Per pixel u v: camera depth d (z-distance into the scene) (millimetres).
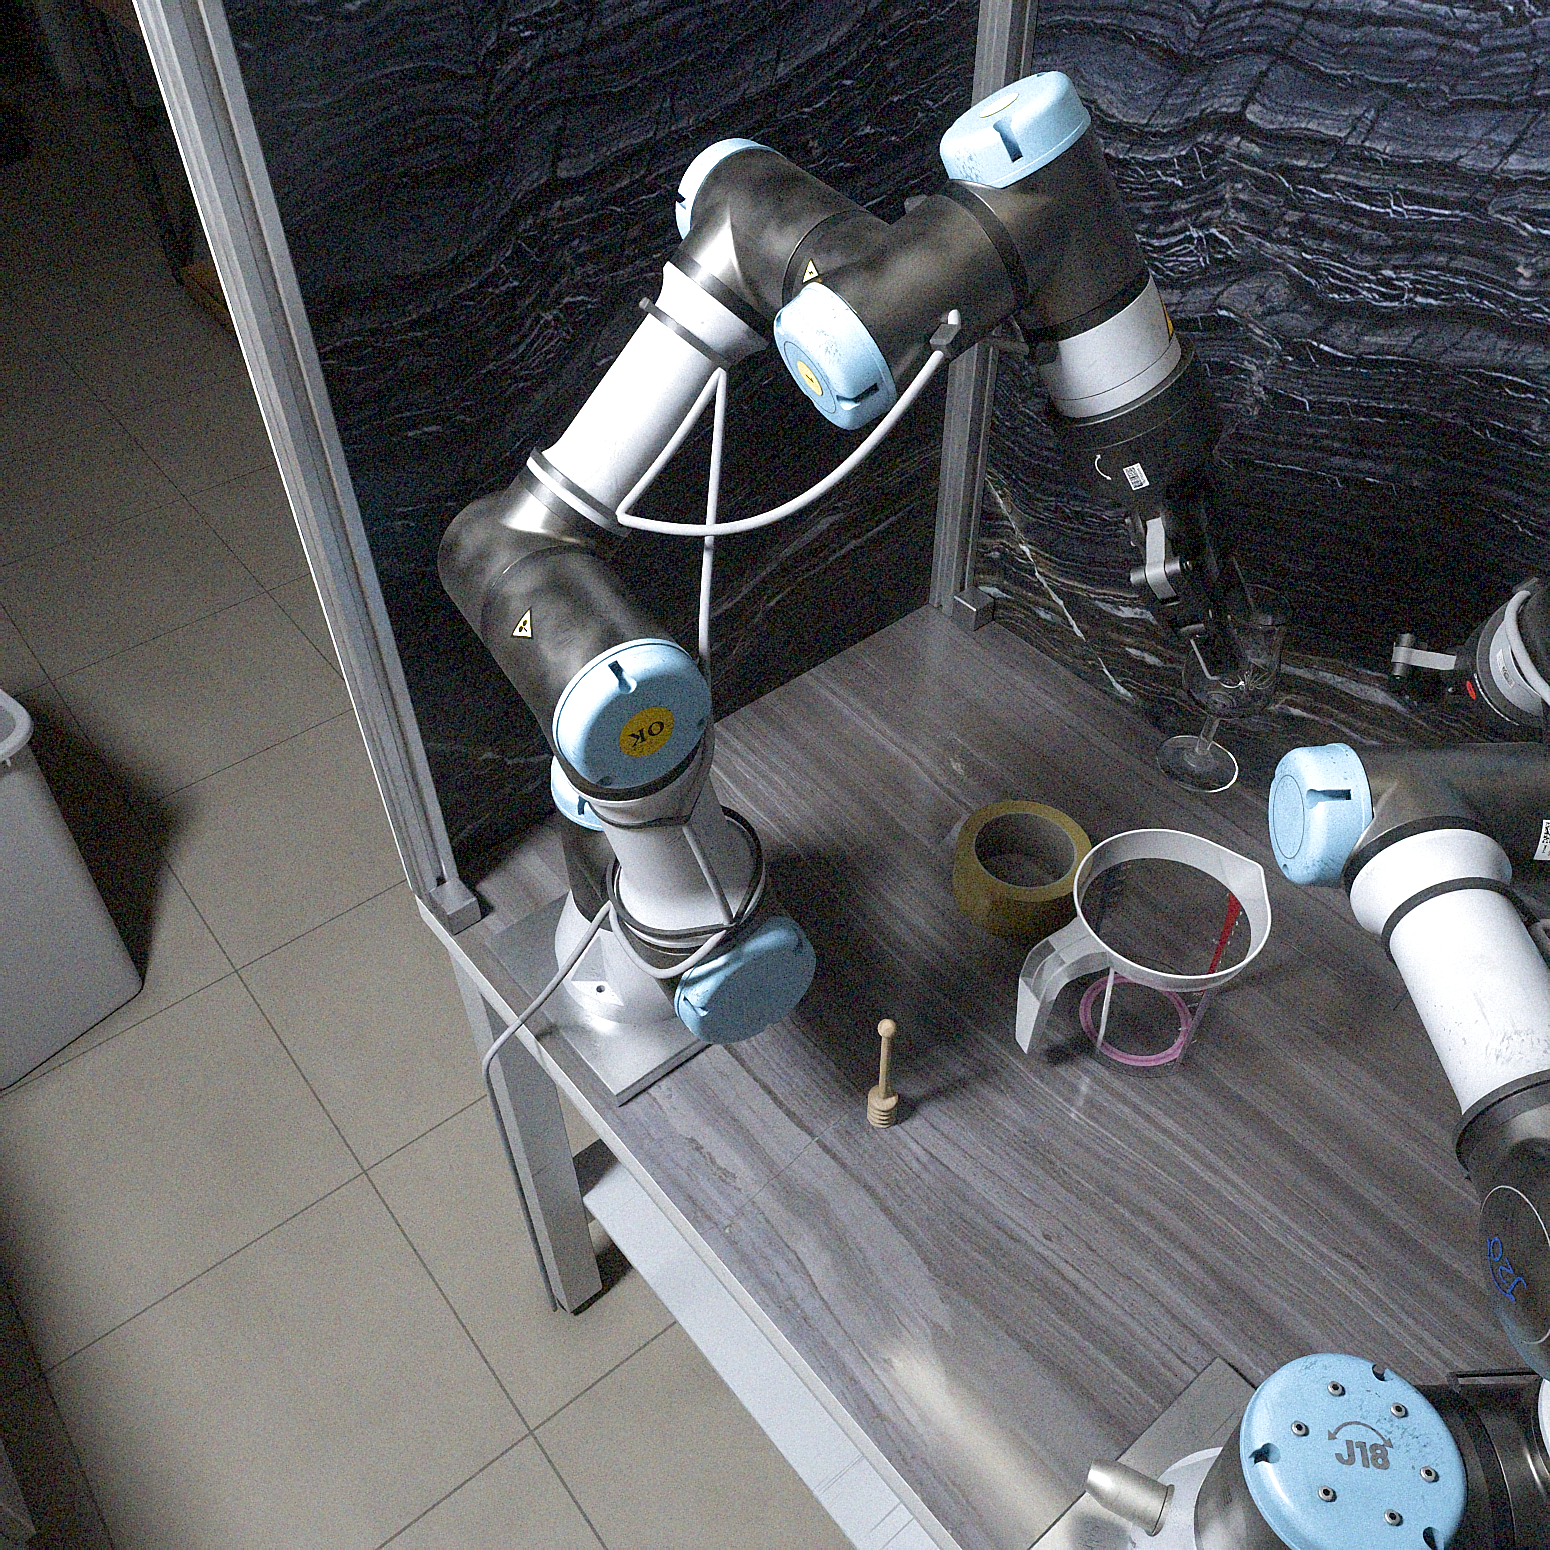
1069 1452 794
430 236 797
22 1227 1679
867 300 577
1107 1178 914
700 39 840
